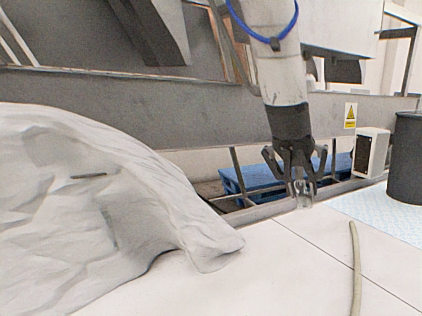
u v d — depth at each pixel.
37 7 0.936
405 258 0.554
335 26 0.704
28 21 0.940
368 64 3.495
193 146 0.908
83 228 0.356
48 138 0.304
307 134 0.362
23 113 0.285
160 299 0.403
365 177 0.917
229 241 0.483
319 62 1.448
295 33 0.274
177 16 0.720
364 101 1.342
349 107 1.295
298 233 0.615
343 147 4.081
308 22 0.651
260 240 0.575
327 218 0.698
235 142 1.002
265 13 0.248
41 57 1.003
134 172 0.351
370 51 0.828
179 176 0.497
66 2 0.972
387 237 0.630
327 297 0.433
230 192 2.470
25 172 0.298
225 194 2.591
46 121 0.295
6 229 0.312
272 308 0.403
